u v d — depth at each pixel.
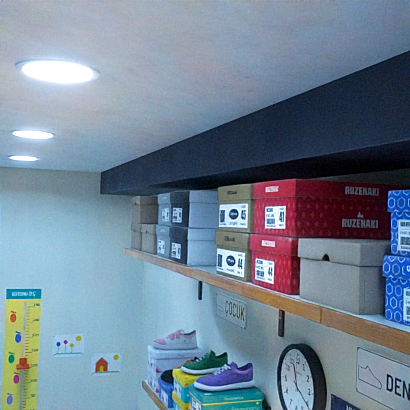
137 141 2.234
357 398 1.582
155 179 2.510
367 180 1.581
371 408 1.522
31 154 2.881
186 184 2.442
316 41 0.919
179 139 2.135
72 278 3.876
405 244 0.911
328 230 1.240
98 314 3.930
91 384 3.908
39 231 3.809
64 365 3.851
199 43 0.951
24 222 3.779
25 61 1.088
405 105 0.953
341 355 1.665
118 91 1.342
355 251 0.995
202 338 2.798
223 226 1.586
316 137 1.222
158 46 0.976
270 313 2.110
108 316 3.952
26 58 1.081
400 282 0.914
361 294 0.988
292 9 0.784
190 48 0.981
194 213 1.888
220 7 0.786
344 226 1.253
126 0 0.772
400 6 0.760
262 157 1.475
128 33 0.912
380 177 1.527
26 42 0.979
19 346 3.750
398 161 1.271
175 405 2.310
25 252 3.778
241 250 1.464
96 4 0.791
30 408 3.768
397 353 1.432
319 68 1.080
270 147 1.433
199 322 2.850
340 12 0.789
